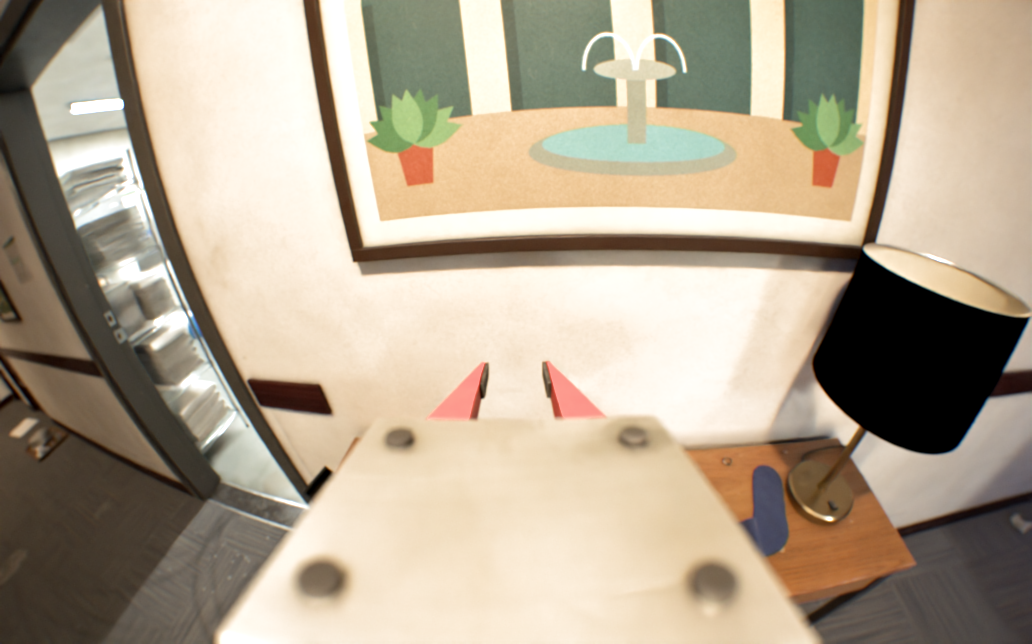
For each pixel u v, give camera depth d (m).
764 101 0.340
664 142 0.403
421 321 0.631
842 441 0.621
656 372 0.607
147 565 1.102
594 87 0.384
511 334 0.615
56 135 1.686
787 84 0.318
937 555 0.689
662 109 0.381
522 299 0.576
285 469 1.004
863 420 0.314
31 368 1.480
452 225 0.517
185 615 0.939
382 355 0.688
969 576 0.563
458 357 0.659
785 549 0.431
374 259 0.553
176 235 0.605
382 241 0.547
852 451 0.416
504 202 0.486
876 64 0.257
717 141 0.385
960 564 0.613
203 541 1.272
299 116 0.463
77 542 1.111
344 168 0.484
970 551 0.625
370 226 0.537
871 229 0.369
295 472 1.001
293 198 0.540
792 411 0.601
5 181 0.612
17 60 0.410
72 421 1.714
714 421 0.646
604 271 0.528
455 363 0.668
